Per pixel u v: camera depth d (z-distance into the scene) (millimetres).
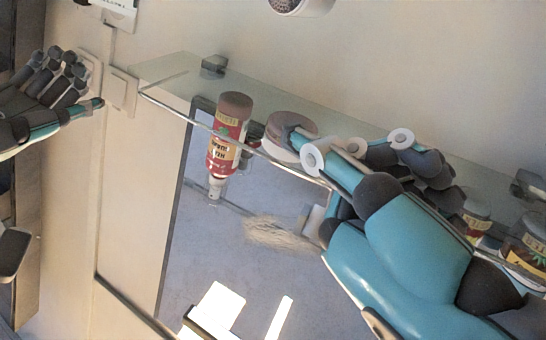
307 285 463
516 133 344
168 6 541
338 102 435
